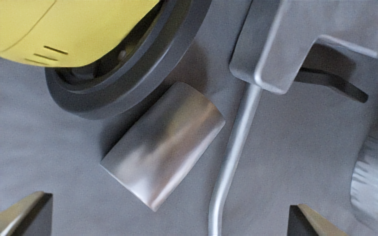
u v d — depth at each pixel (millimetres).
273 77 217
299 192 290
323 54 269
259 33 215
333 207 318
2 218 86
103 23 107
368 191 312
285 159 274
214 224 232
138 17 111
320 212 310
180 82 198
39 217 94
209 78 223
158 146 183
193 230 244
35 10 99
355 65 290
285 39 215
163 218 230
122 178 179
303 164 285
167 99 194
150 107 207
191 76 216
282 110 260
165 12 109
